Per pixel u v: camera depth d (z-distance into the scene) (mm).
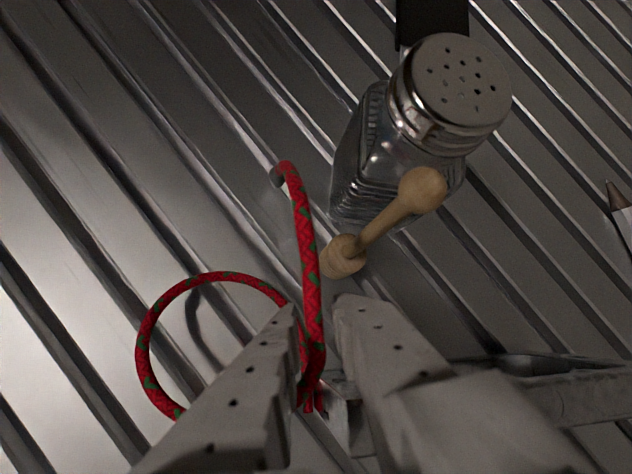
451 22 238
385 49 230
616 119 259
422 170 85
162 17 205
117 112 187
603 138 247
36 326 157
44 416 149
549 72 253
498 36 256
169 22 205
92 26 203
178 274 173
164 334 176
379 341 79
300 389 102
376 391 66
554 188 228
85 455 148
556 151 240
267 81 220
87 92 186
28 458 150
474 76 107
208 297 175
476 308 198
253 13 218
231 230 183
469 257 204
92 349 158
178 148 200
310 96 211
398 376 66
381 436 66
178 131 192
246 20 216
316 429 178
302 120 215
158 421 156
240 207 188
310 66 218
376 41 230
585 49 266
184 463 53
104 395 165
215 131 194
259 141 199
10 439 148
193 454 55
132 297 177
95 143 192
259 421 60
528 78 247
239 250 181
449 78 105
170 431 60
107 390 165
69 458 147
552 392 118
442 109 102
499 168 224
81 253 168
